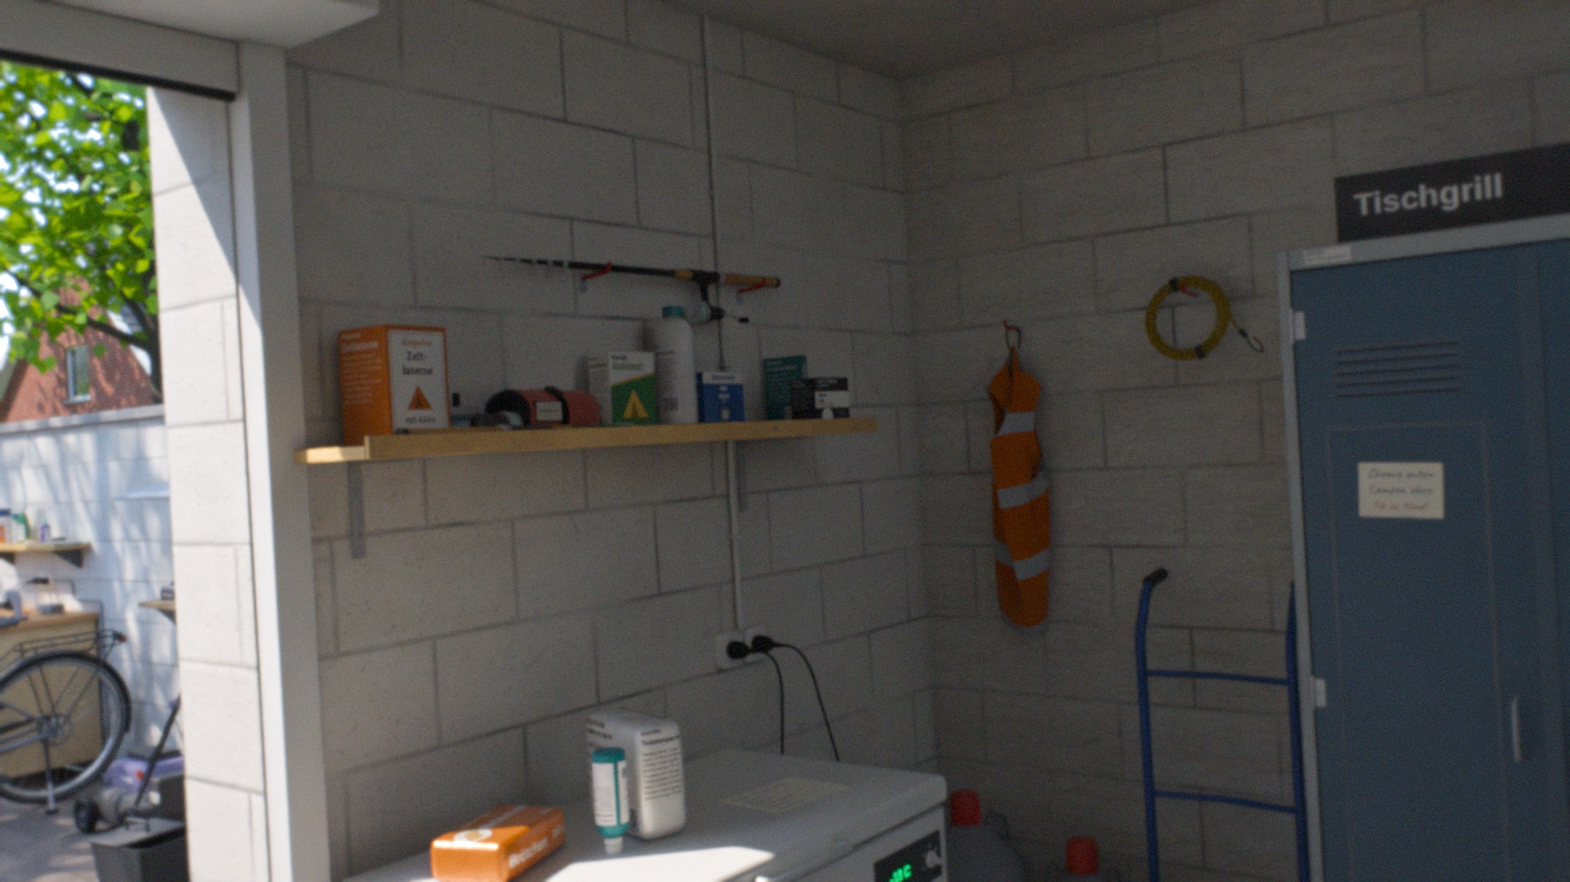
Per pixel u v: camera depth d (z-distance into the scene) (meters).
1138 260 3.333
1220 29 3.188
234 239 2.127
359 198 2.317
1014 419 3.461
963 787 3.694
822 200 3.429
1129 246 3.346
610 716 2.356
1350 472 2.614
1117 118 3.354
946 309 3.676
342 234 2.287
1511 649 2.452
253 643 2.126
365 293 2.318
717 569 3.033
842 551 3.429
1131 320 3.350
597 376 2.662
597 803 2.202
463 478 2.470
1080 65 3.410
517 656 2.553
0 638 6.398
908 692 3.649
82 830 5.673
